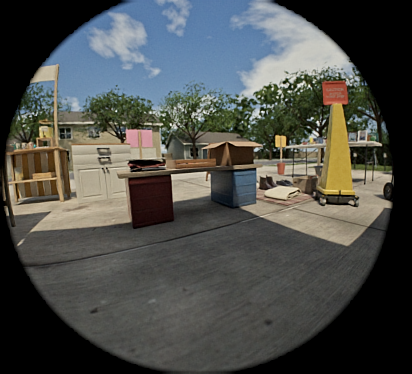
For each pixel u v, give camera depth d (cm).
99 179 223.3
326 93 159.4
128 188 125.3
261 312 50.7
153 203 130.9
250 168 173.5
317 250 83.9
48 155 242.9
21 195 227.4
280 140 454.8
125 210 176.1
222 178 178.5
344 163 153.9
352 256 73.3
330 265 70.0
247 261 80.6
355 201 146.7
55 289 59.2
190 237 109.4
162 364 34.5
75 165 203.8
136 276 71.9
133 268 77.8
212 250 92.6
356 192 205.0
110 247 98.1
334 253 78.9
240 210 161.4
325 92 159.7
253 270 73.4
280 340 39.4
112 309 53.1
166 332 45.1
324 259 75.3
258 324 46.3
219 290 62.6
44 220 144.8
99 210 178.2
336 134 155.7
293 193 194.2
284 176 415.0
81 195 211.0
